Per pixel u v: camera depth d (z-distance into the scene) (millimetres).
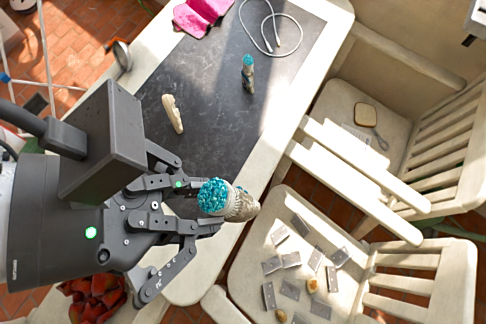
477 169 599
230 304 610
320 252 854
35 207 127
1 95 1727
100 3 2047
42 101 1694
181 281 553
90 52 1845
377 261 789
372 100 1077
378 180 711
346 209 1336
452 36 811
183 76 769
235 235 586
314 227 888
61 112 1652
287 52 788
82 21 1974
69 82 1745
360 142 1004
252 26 837
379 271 1217
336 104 1077
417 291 588
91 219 145
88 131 112
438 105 921
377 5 897
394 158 973
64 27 1957
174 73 775
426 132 911
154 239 189
